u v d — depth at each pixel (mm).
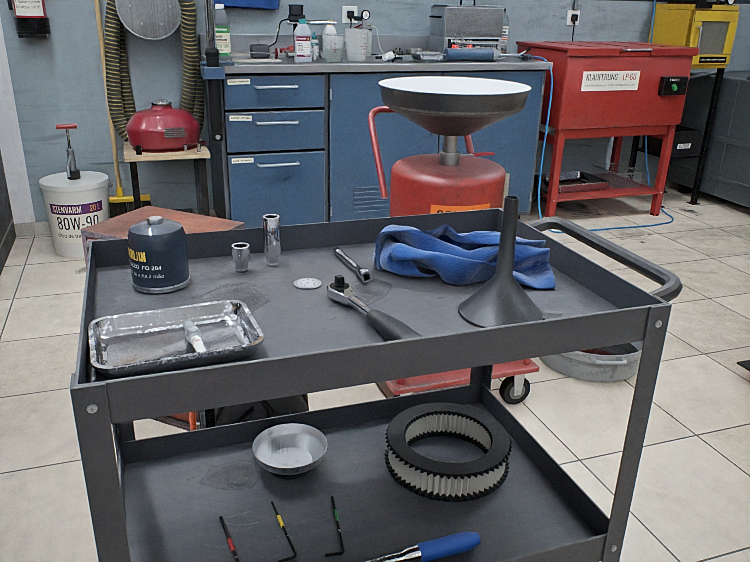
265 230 989
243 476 1100
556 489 1086
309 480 1094
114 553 693
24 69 3320
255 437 1185
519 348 768
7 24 3230
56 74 3371
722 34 4101
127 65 3409
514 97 1812
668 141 4001
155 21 3239
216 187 3582
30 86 3354
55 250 3365
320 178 3372
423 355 729
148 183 3702
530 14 4046
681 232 3885
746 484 1852
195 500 1045
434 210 1918
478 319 841
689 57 3812
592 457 1950
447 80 2139
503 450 1091
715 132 4339
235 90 3091
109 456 651
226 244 1042
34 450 1924
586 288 959
